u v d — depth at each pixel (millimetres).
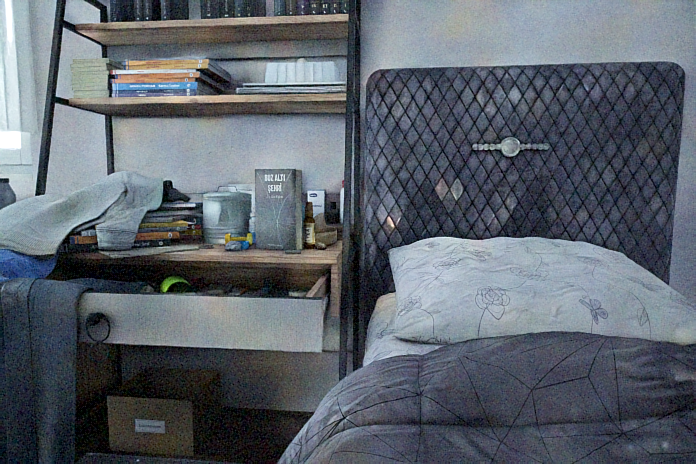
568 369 487
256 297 920
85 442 1596
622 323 906
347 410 513
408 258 1242
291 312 916
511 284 1018
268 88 1427
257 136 1692
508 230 1415
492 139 1399
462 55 1588
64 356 949
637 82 1345
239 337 933
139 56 1678
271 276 1412
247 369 1752
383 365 590
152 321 949
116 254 1128
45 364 969
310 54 1612
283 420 1752
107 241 1181
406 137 1429
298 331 918
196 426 1537
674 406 445
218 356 1759
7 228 1152
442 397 498
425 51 1599
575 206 1390
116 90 1480
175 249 1221
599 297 959
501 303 940
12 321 969
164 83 1459
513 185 1402
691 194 1554
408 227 1453
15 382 973
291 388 1741
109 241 1185
